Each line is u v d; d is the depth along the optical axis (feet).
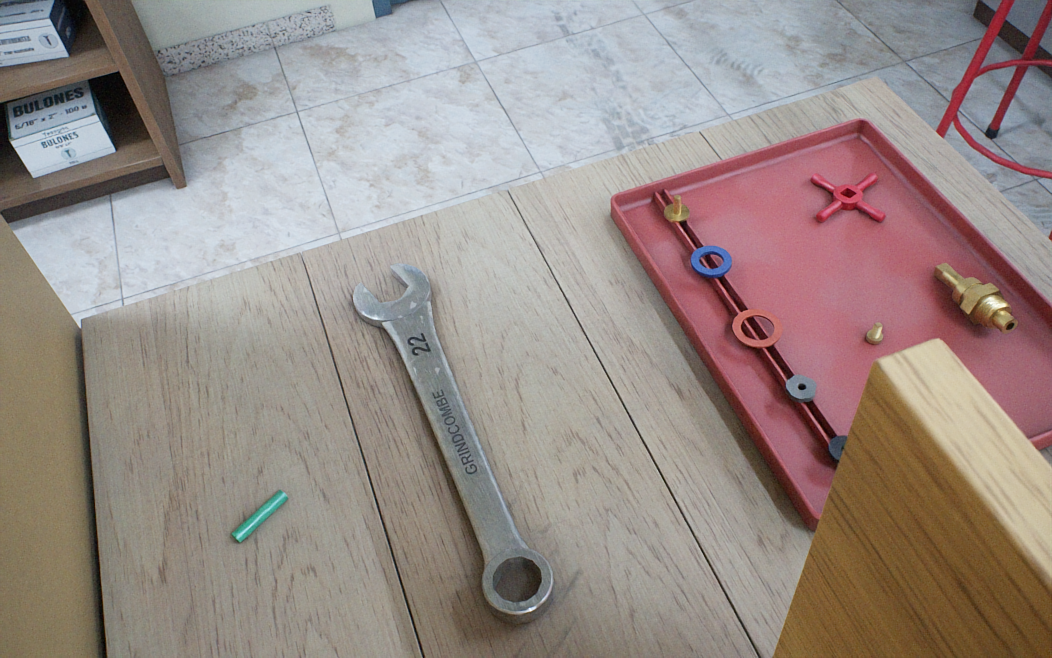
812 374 1.824
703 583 1.589
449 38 7.569
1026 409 1.737
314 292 2.086
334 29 7.742
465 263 2.104
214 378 1.953
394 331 1.961
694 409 1.811
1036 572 0.650
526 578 1.620
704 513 1.670
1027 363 1.801
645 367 1.883
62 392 1.871
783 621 1.537
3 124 6.800
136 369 1.986
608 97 6.926
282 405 1.895
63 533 1.634
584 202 2.198
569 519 1.684
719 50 7.181
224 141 6.958
